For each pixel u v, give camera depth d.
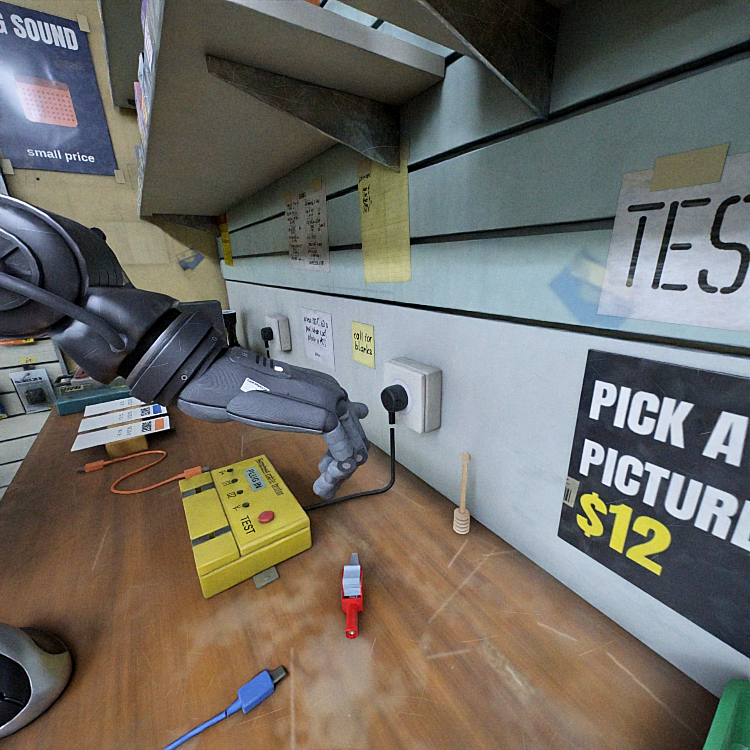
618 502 0.299
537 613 0.337
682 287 0.233
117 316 0.179
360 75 0.344
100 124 1.146
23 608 0.355
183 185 0.798
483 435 0.419
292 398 0.224
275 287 0.967
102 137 1.156
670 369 0.250
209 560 0.352
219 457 0.624
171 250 1.344
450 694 0.276
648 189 0.237
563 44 0.262
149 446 0.668
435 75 0.348
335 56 0.311
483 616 0.336
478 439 0.427
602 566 0.327
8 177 1.064
